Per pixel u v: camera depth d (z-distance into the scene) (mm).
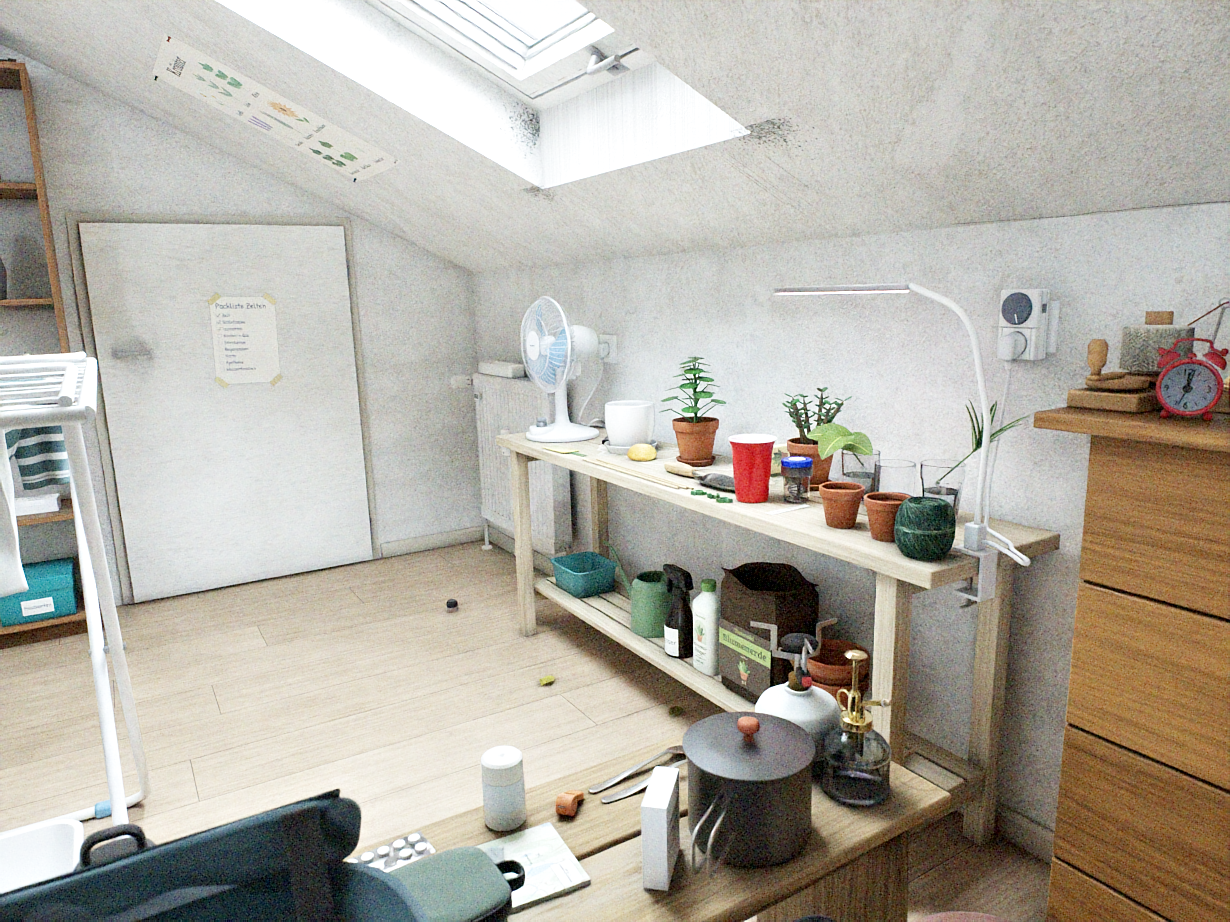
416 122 1895
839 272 1708
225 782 1771
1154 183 1126
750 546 2067
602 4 1176
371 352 3175
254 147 2605
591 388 2641
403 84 1830
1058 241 1312
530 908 785
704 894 798
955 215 1423
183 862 442
